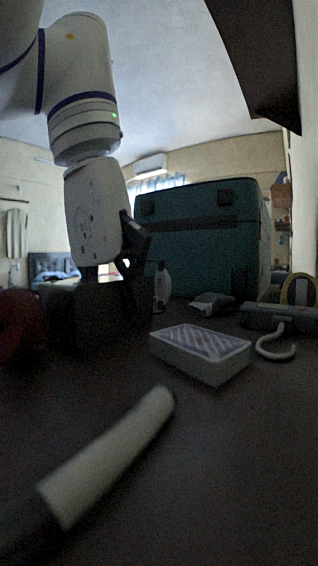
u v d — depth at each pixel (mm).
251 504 61
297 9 248
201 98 2651
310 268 671
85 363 183
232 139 3633
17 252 3308
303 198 852
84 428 104
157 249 553
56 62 163
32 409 109
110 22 1388
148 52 1841
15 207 3228
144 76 2225
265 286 615
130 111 2948
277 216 3357
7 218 3082
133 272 246
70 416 111
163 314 376
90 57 183
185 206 502
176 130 3546
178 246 519
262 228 482
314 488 59
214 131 3509
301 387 136
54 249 4094
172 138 3828
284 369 167
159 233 547
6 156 2899
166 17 1395
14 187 3156
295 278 314
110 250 231
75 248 269
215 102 2711
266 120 2937
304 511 51
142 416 95
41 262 3738
